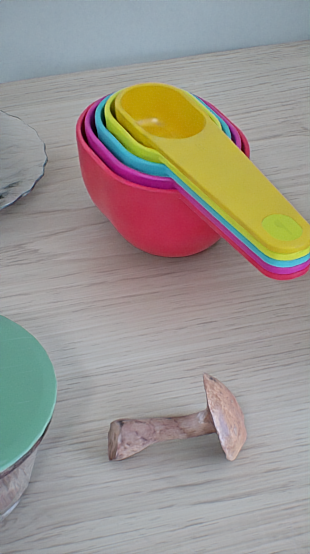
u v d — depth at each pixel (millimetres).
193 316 601
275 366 575
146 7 783
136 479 522
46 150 707
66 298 609
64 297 610
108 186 602
